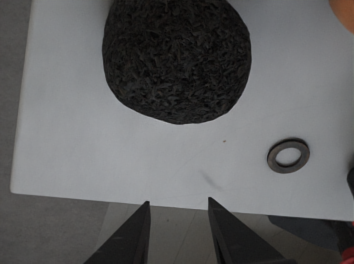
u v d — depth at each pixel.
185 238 1.707
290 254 1.801
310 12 0.457
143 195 0.549
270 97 0.500
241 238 0.255
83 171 0.524
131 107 0.401
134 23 0.389
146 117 0.498
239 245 0.250
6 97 1.368
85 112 0.488
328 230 1.492
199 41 0.384
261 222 1.704
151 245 1.709
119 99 0.400
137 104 0.394
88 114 0.490
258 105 0.504
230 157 0.534
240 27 0.397
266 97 0.500
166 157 0.526
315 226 1.477
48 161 0.514
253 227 1.713
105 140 0.507
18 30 1.273
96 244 1.682
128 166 0.527
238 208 0.572
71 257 1.702
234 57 0.398
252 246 0.249
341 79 0.497
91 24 0.443
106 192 0.542
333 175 0.561
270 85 0.493
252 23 0.458
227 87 0.405
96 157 0.517
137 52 0.379
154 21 0.384
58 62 0.458
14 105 1.383
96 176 0.529
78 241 1.667
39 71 0.461
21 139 0.497
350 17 0.414
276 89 0.496
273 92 0.498
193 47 0.383
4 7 1.239
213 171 0.541
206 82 0.395
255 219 1.694
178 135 0.513
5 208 1.566
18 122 0.489
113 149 0.514
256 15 0.454
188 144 0.520
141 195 0.549
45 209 1.583
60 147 0.506
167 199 0.555
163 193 0.550
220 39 0.391
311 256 1.818
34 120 0.487
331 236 1.506
